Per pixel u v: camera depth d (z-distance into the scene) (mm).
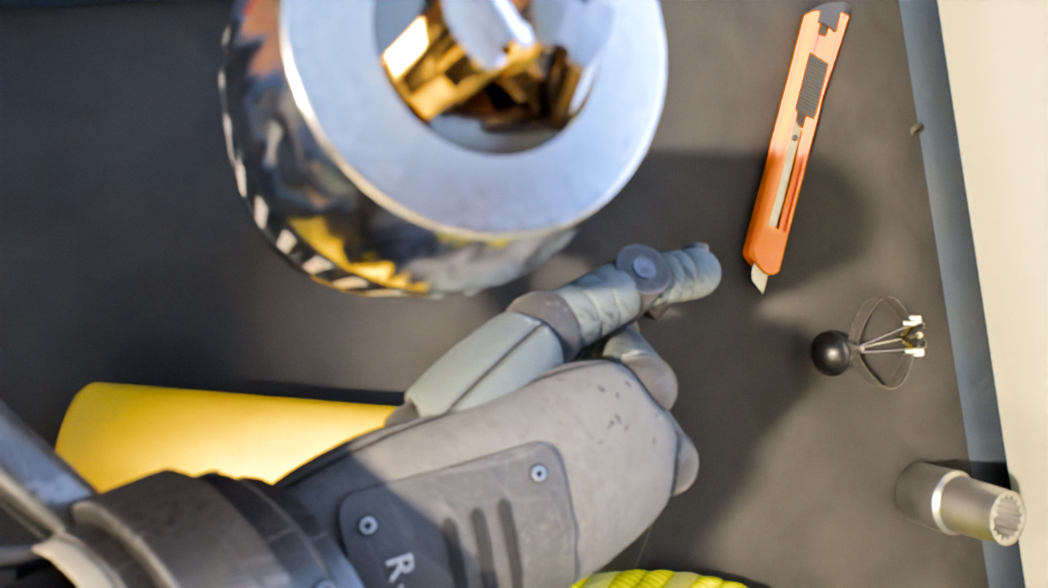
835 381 328
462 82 61
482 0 59
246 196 103
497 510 118
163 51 228
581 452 127
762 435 312
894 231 342
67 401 217
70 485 100
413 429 125
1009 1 307
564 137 72
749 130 311
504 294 269
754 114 313
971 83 330
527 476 121
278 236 100
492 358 136
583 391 134
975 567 360
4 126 212
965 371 362
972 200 341
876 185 338
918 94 352
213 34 233
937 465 351
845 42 332
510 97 73
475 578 116
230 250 234
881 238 339
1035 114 307
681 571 296
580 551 127
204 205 232
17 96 213
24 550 94
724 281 306
